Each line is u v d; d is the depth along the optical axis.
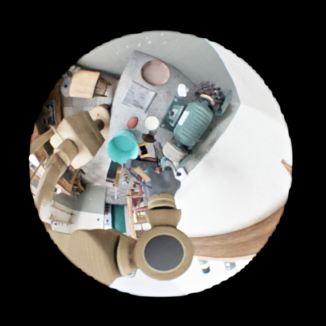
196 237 0.260
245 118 0.135
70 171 1.000
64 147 0.164
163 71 0.165
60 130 0.131
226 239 0.106
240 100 0.113
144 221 0.825
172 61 0.114
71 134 0.196
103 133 0.723
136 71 0.145
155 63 0.124
